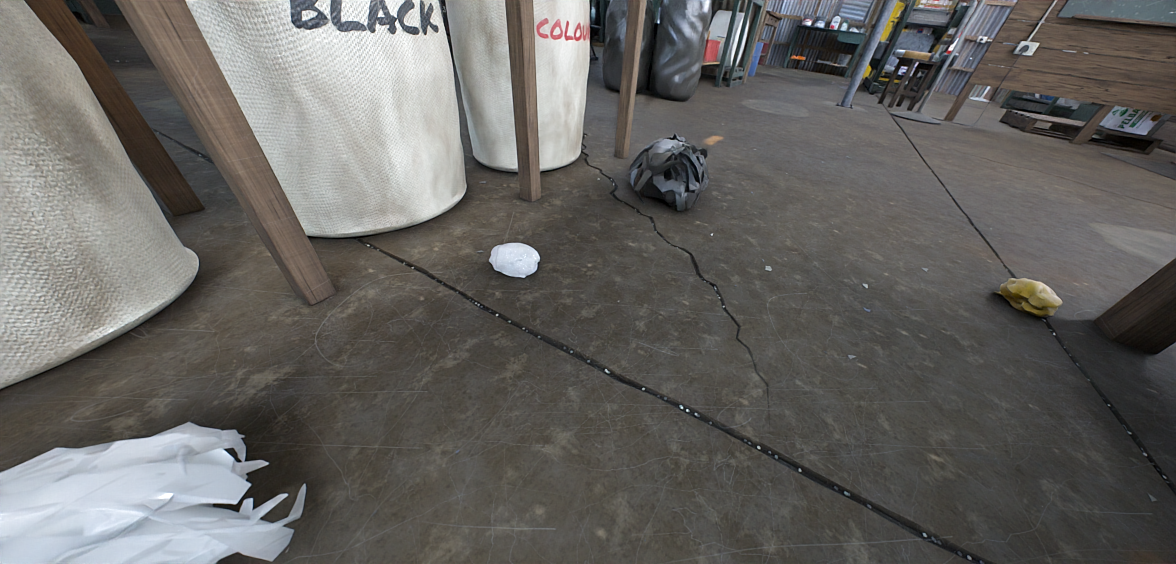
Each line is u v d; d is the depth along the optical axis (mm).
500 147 929
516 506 332
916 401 494
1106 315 697
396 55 535
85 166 368
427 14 567
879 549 339
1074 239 1101
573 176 1031
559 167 1049
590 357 489
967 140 2472
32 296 350
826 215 1018
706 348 529
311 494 320
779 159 1459
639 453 387
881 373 530
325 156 543
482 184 910
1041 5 2724
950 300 722
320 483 328
